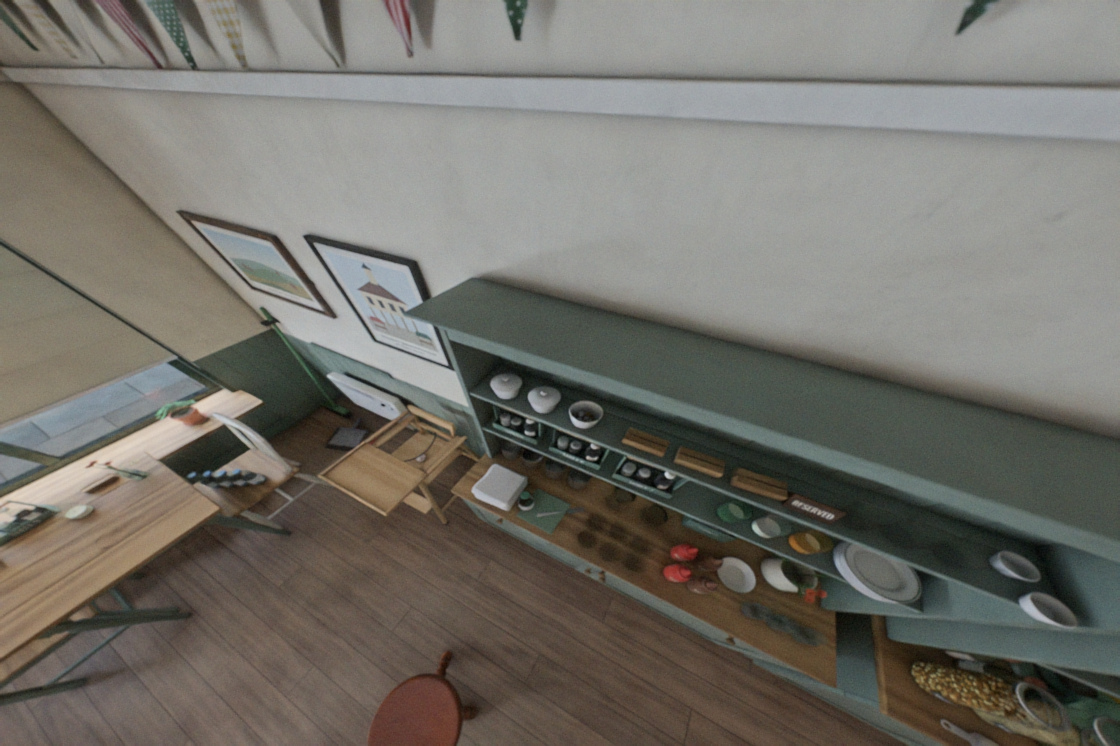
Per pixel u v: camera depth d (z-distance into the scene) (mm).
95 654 1564
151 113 910
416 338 1269
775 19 329
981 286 419
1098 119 285
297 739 1377
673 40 370
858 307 501
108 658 1554
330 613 1705
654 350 617
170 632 1632
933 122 325
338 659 1570
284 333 2131
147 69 781
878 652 1034
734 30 346
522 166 561
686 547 1133
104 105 982
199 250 1610
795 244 473
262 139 794
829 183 406
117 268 1476
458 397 1616
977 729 908
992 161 338
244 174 941
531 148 531
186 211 1318
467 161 600
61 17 772
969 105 308
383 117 605
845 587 1068
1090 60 275
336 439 2531
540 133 508
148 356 1695
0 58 1034
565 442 1103
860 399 529
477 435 1999
